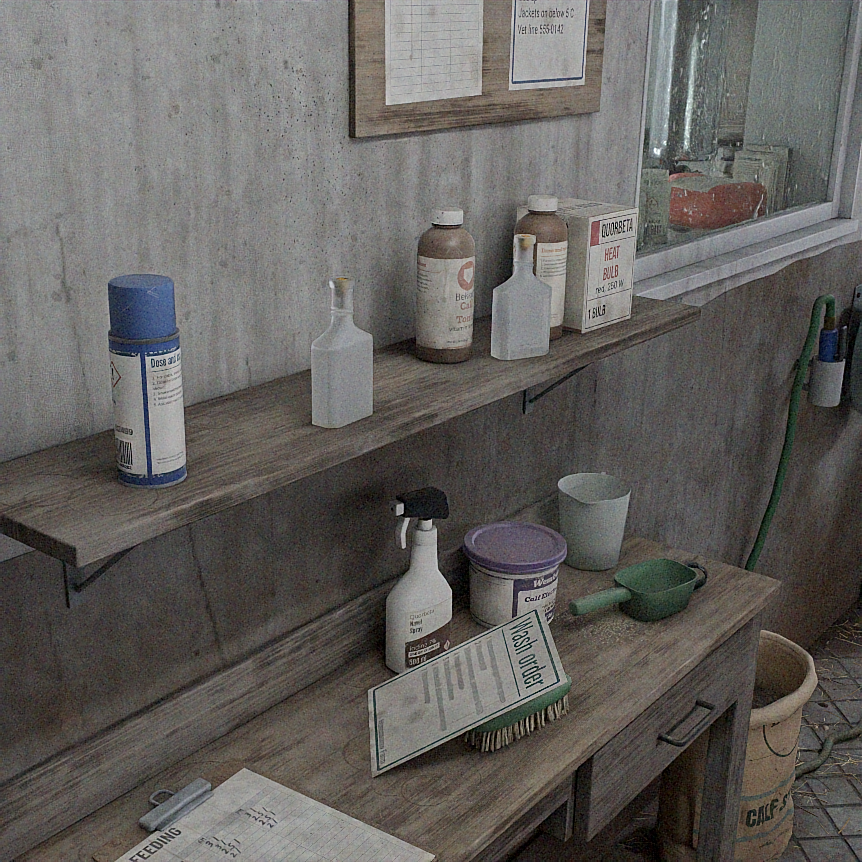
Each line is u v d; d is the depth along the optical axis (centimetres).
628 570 194.6
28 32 117.0
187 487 119.2
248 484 121.2
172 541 146.2
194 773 150.4
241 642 160.0
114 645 142.6
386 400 146.4
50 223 123.4
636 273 230.1
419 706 158.9
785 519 316.8
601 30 194.0
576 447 220.0
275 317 151.8
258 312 149.3
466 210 178.3
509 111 179.3
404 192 166.3
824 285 301.3
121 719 146.1
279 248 149.7
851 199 303.8
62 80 121.0
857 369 313.7
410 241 169.6
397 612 169.9
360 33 151.0
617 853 235.2
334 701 166.3
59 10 119.0
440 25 162.6
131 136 128.9
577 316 177.4
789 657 266.4
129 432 116.8
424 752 155.5
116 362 115.1
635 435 237.7
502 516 205.0
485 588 184.3
